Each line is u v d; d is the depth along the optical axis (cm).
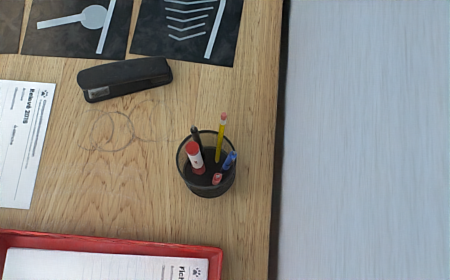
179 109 66.3
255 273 59.4
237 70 68.2
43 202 62.3
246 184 63.0
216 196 61.5
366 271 21.9
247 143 64.8
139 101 66.7
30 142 64.7
